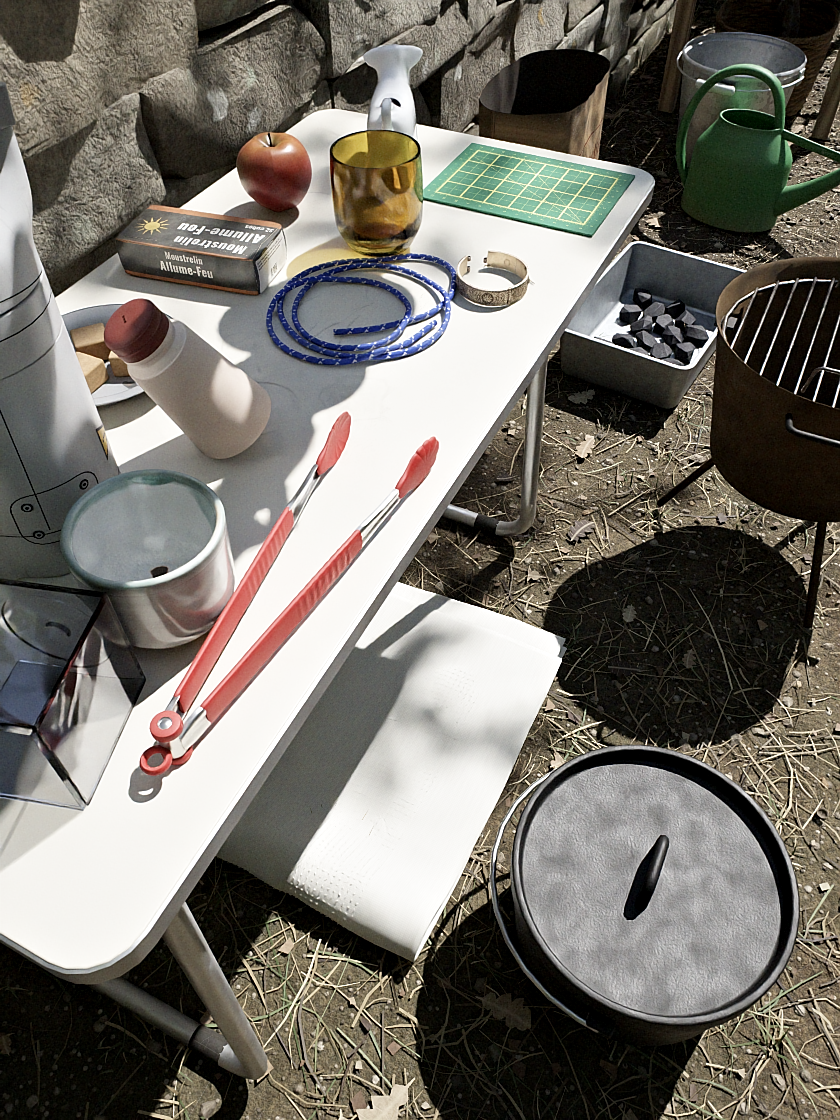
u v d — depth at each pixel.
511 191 0.844
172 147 0.932
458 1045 0.851
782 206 1.828
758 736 1.073
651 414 1.487
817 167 2.087
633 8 2.406
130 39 0.843
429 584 1.240
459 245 0.783
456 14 1.432
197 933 0.555
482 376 0.655
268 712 0.463
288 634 0.488
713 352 1.604
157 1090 0.829
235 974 0.896
